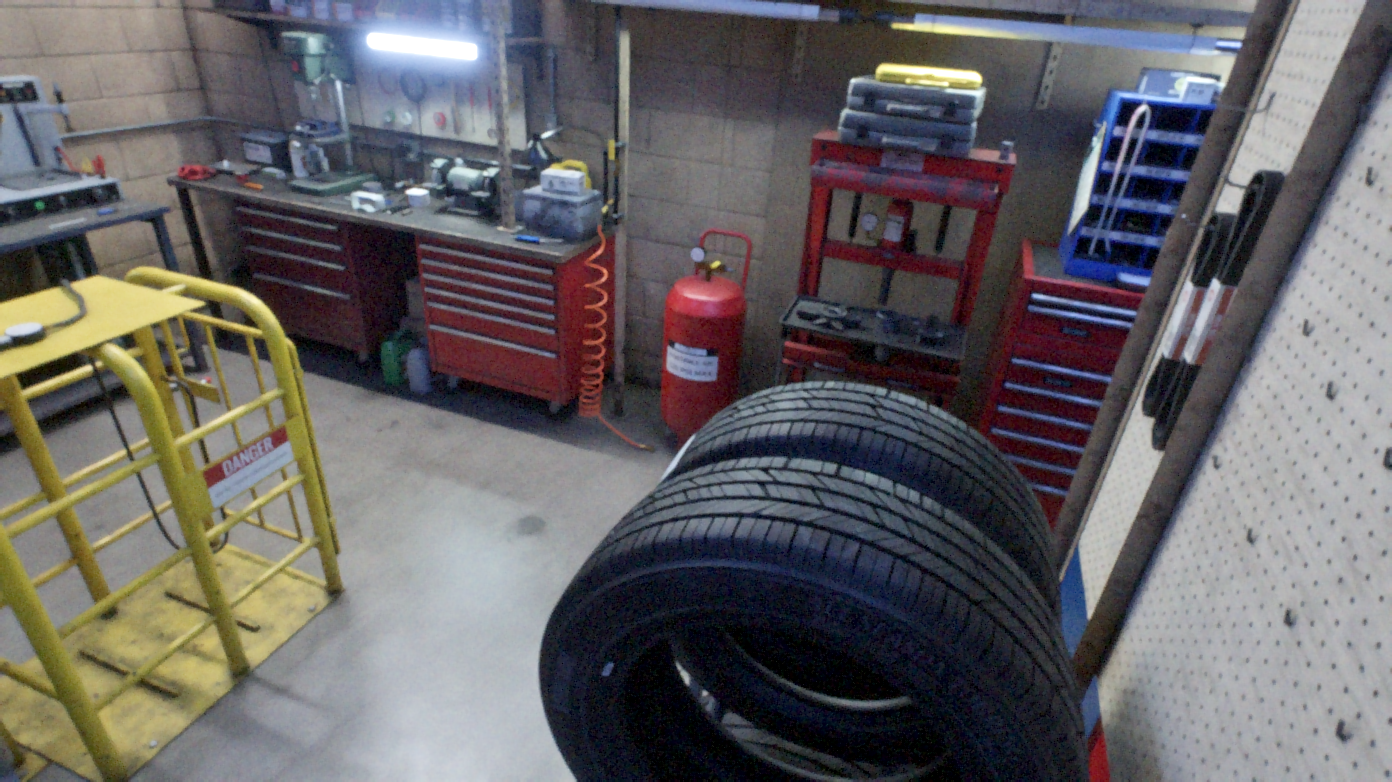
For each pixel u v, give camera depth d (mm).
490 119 3475
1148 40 2153
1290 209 816
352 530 2775
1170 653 914
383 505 2916
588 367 3361
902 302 3207
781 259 3317
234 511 2825
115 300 1888
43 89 3408
